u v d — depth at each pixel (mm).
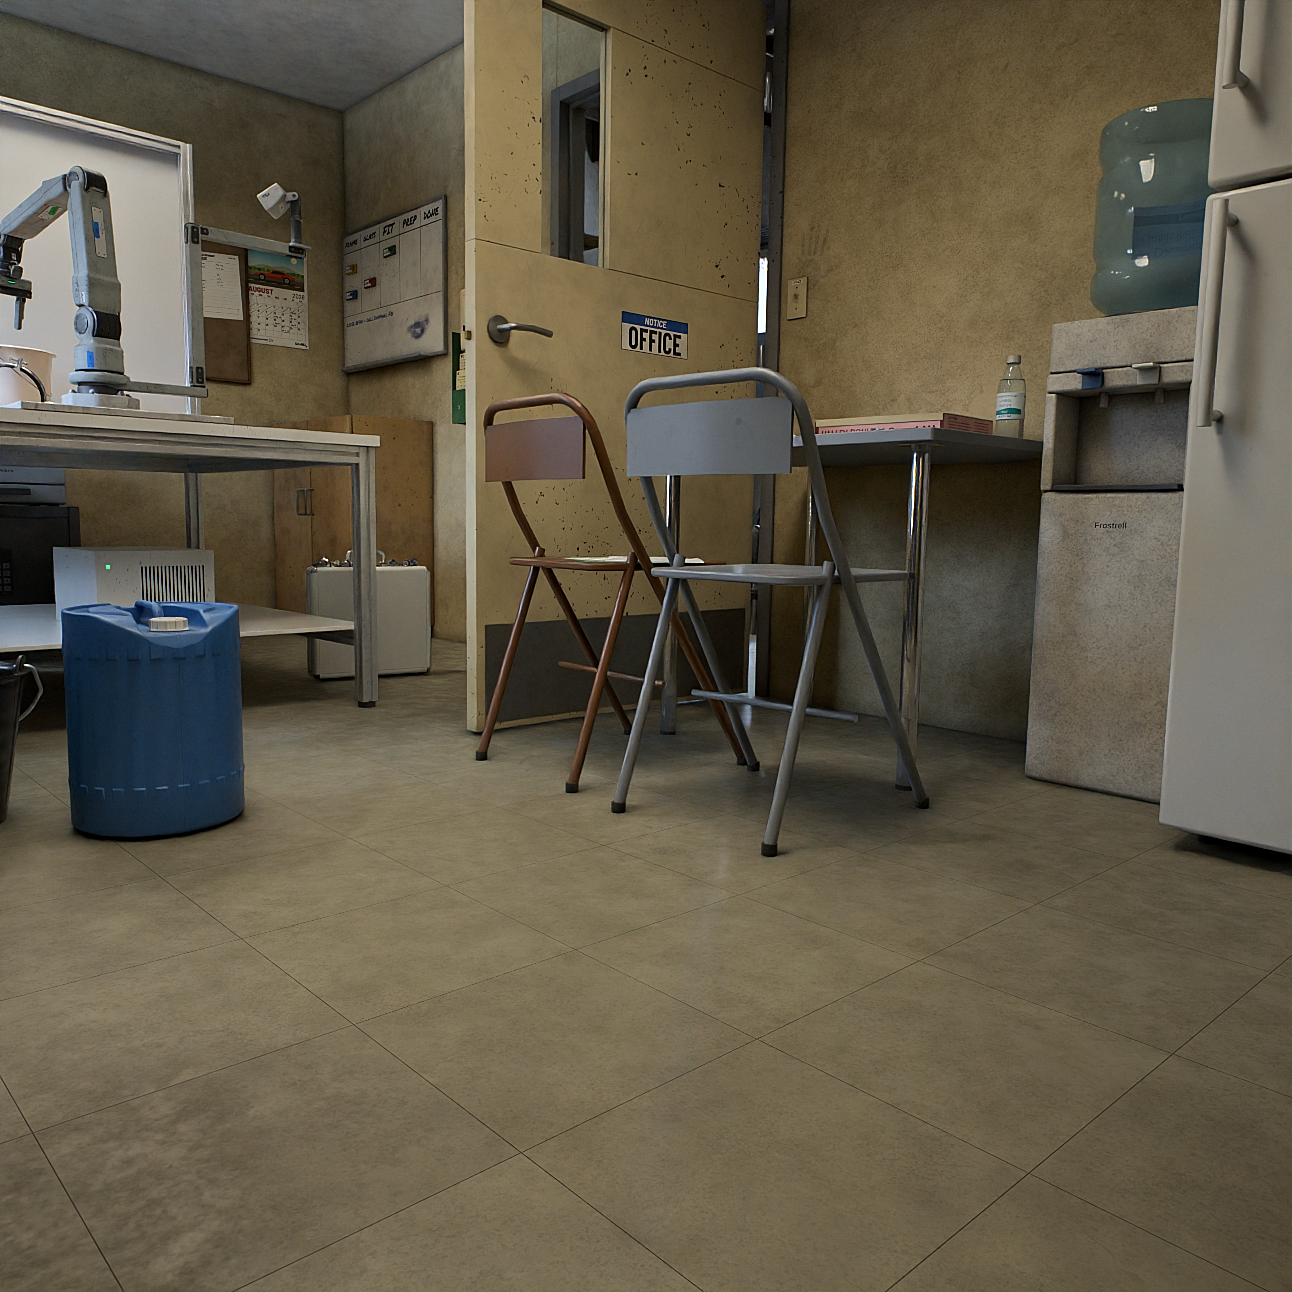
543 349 2649
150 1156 891
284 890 1526
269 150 4789
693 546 3079
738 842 1789
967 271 2688
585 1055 1070
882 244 2868
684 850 1741
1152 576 2052
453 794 2068
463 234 4337
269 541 4967
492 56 2468
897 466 2881
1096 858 1735
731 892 1548
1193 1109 989
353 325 5044
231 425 2630
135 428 2475
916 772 1985
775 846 1715
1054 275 2523
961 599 2765
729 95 2999
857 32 2880
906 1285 754
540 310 2631
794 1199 848
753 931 1402
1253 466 1647
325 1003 1175
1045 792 2160
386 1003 1177
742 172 3064
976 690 2751
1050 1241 803
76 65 4239
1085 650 2160
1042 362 2559
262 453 2701
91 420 2408
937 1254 787
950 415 2456
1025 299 2580
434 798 2037
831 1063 1063
